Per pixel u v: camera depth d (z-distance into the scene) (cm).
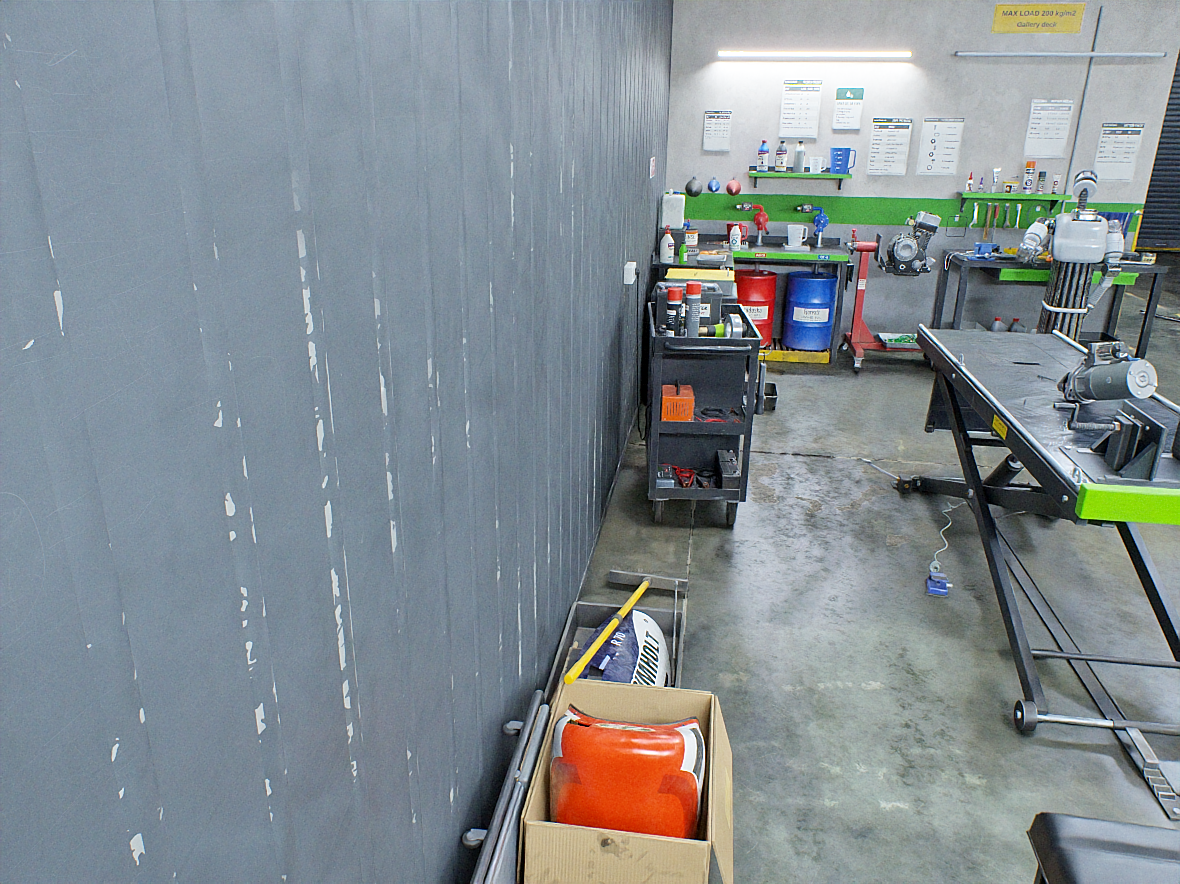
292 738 101.2
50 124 59.1
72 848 65.7
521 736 203.1
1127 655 312.1
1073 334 590.7
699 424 385.0
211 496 81.3
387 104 117.5
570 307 277.8
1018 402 321.0
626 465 478.9
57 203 60.1
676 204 629.2
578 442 314.2
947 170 675.4
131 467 69.7
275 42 87.6
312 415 101.1
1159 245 1333.2
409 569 138.6
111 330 66.4
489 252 174.7
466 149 154.8
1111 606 344.0
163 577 74.8
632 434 526.7
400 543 132.7
